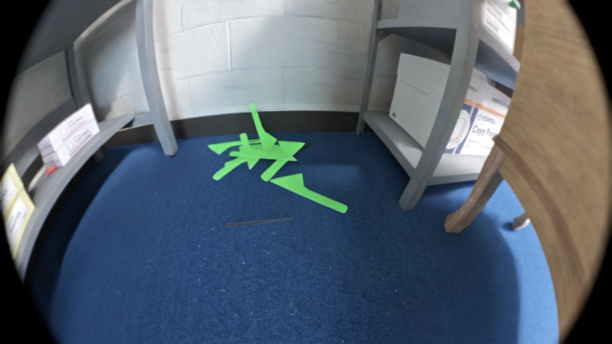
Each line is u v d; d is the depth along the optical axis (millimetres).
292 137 743
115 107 533
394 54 596
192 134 721
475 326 164
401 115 608
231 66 577
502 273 240
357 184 533
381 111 736
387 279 304
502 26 157
